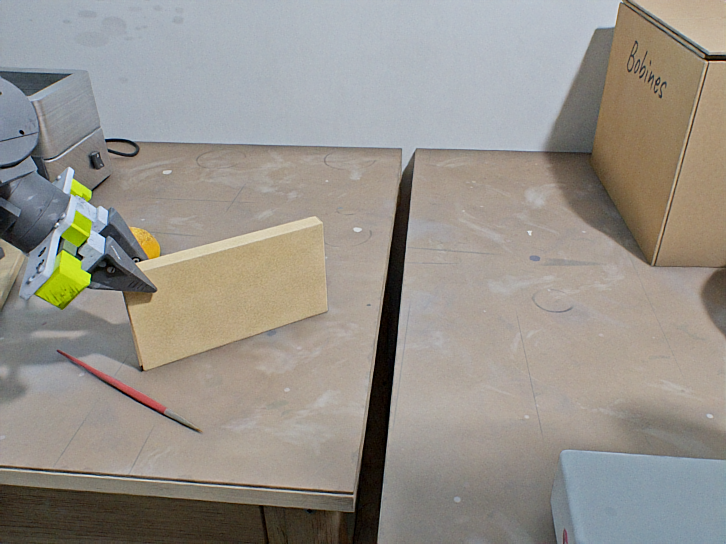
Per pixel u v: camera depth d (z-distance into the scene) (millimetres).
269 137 1025
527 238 770
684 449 498
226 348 608
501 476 479
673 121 660
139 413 539
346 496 472
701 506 382
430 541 435
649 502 385
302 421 528
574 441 506
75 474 492
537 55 916
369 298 672
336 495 472
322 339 617
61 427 527
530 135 979
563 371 574
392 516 452
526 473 481
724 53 591
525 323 633
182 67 979
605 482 397
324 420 529
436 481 476
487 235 777
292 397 552
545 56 916
